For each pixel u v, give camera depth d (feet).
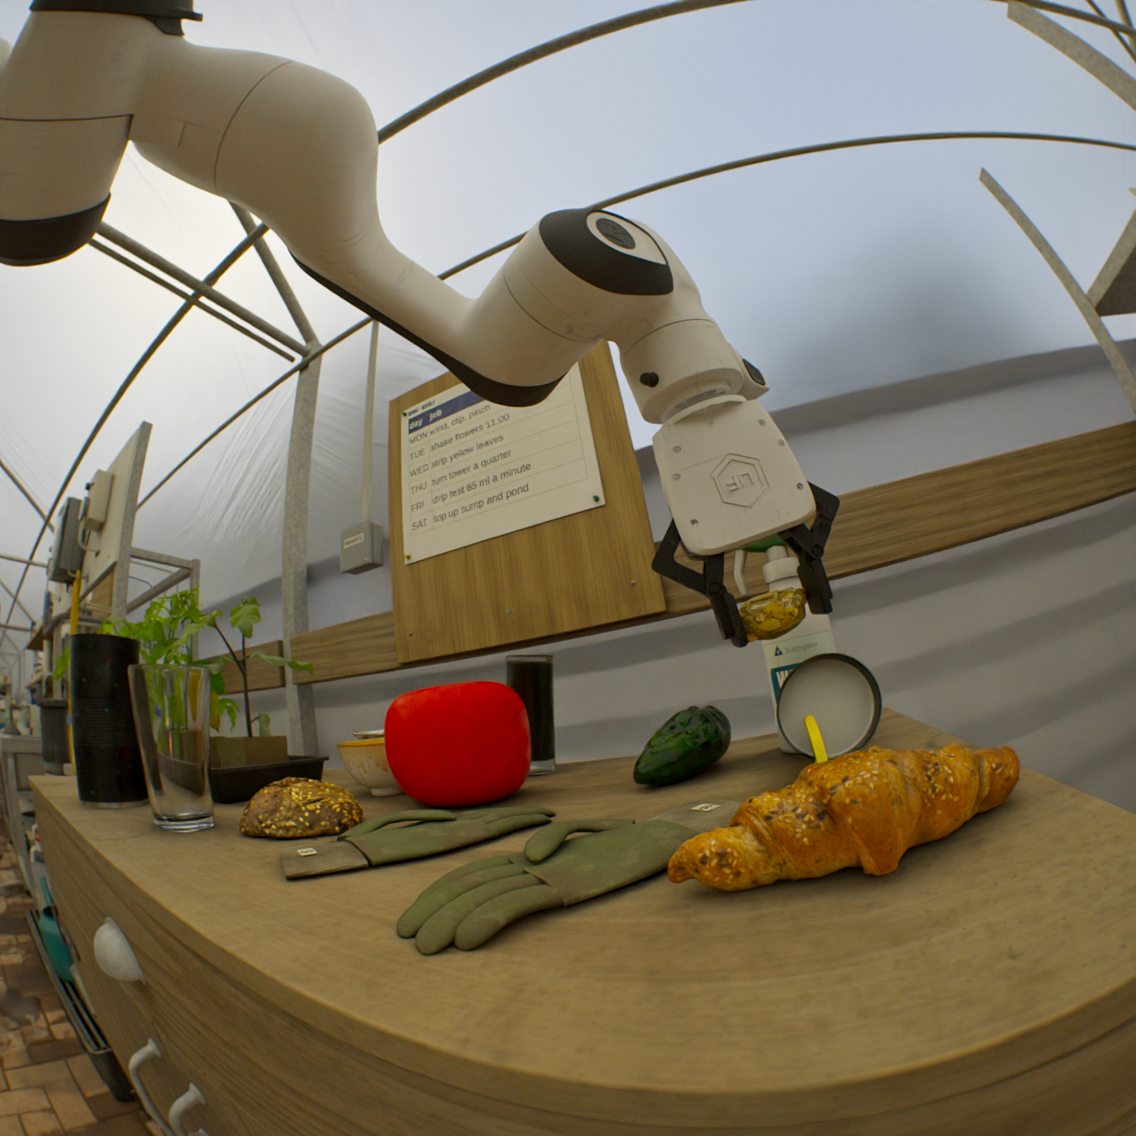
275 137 0.562
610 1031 0.293
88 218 0.460
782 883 0.529
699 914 0.501
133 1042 0.641
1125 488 1.468
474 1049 0.273
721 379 1.122
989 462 1.833
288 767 1.724
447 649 2.692
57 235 0.410
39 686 5.326
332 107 0.585
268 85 0.491
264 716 1.959
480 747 1.347
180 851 0.769
